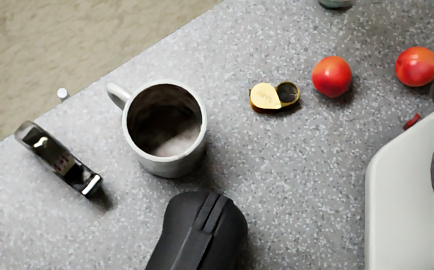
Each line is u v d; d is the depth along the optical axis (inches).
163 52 36.53
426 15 36.93
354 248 34.56
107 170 35.31
